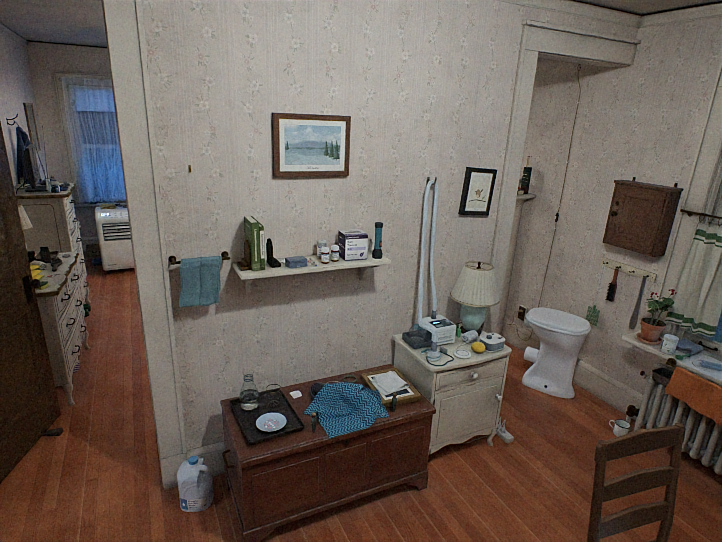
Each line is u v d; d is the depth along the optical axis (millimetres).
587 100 3087
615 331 3087
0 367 2256
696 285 2540
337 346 2499
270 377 2375
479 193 2566
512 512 2251
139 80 1703
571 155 3247
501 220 2709
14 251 2345
